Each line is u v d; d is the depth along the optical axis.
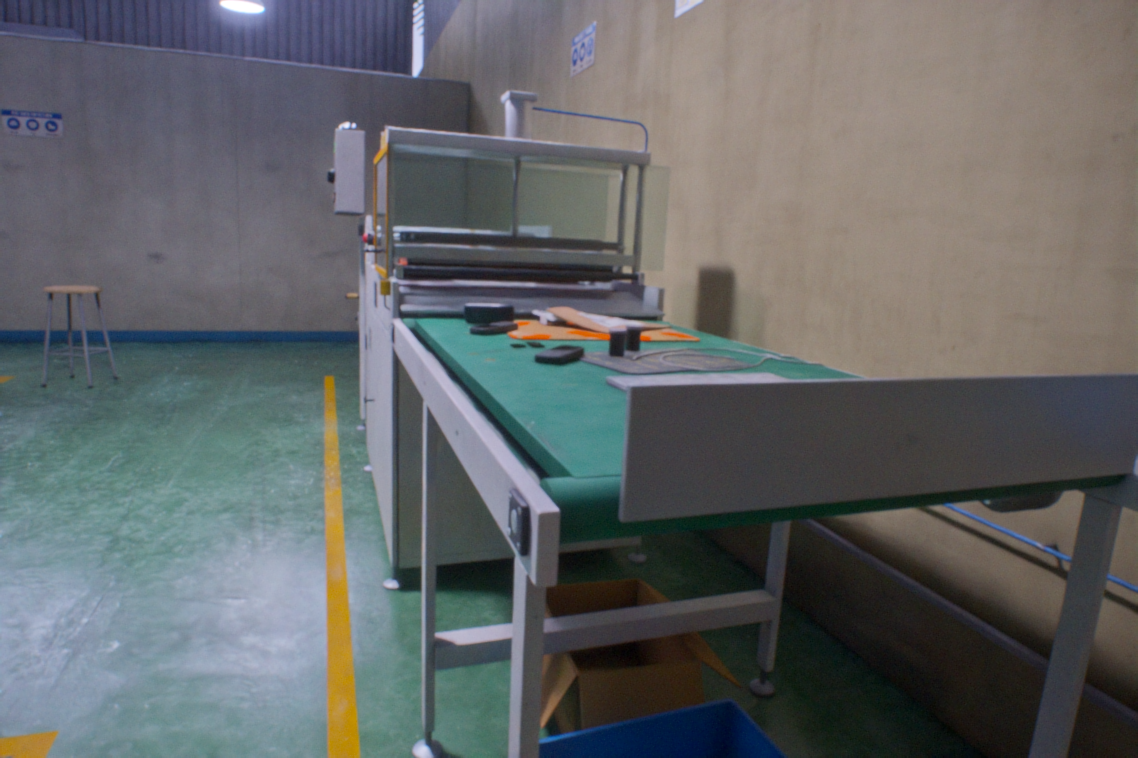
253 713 1.479
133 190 5.775
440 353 1.404
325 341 6.505
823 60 1.901
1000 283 1.409
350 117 6.210
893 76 1.666
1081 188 1.248
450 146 1.992
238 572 2.087
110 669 1.593
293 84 6.011
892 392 0.669
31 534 2.251
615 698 1.351
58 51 5.419
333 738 1.419
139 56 5.605
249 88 5.908
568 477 0.658
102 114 5.599
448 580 2.111
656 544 2.441
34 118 5.451
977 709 1.470
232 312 6.204
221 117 5.882
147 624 1.785
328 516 2.535
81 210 5.681
